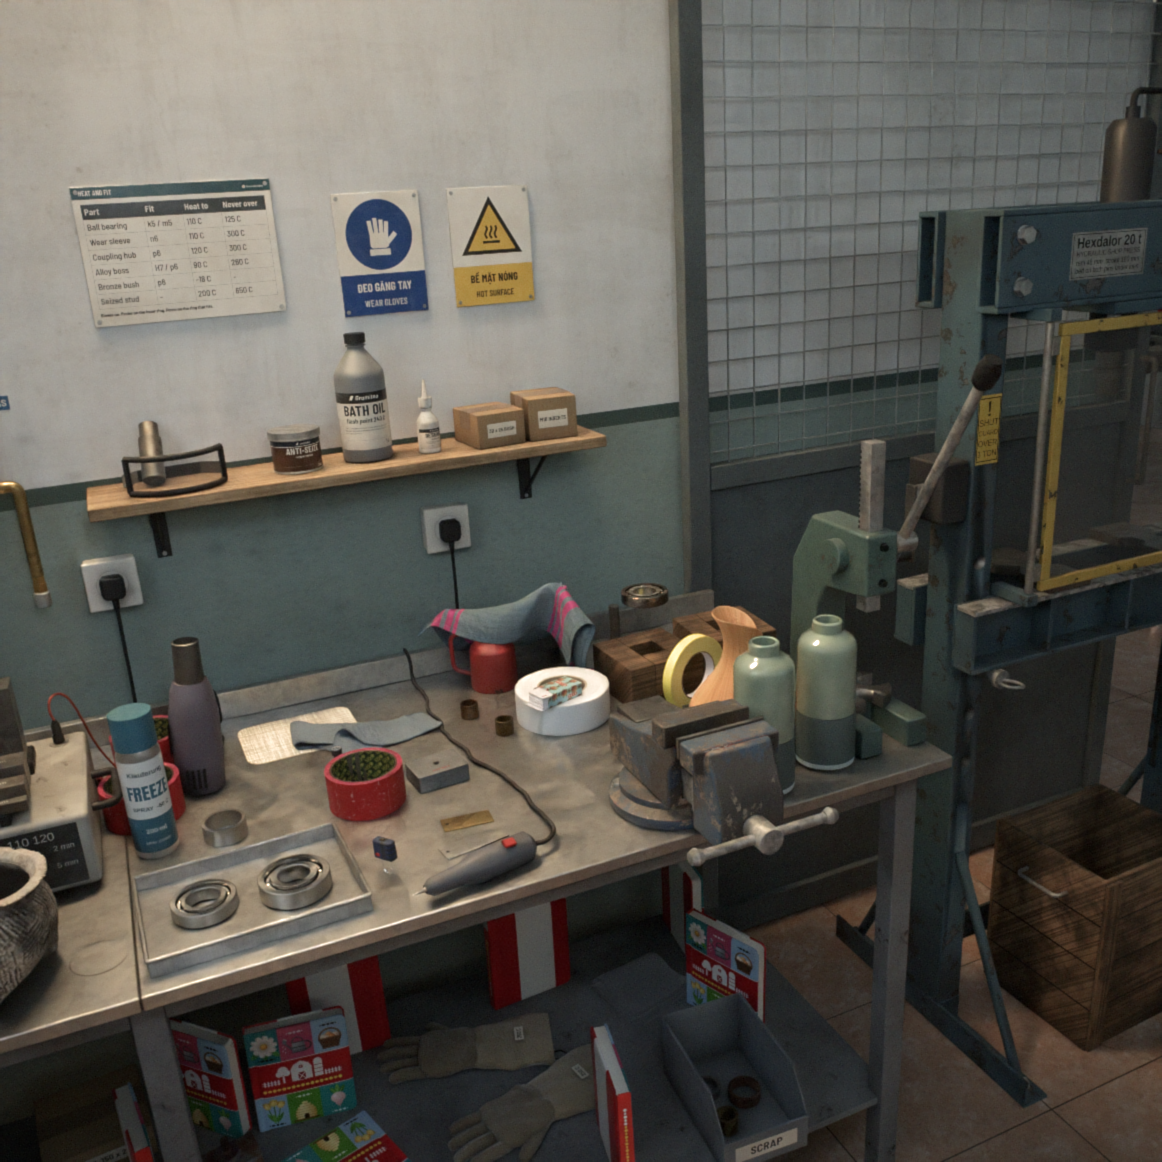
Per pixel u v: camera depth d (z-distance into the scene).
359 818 1.539
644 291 2.087
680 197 2.016
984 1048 2.147
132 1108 1.660
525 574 2.155
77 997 1.212
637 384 2.137
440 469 1.844
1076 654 2.831
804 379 2.253
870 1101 1.857
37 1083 2.040
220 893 1.353
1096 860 2.448
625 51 1.941
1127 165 1.870
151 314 1.747
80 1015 1.185
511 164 1.916
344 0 1.734
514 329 2.004
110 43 1.622
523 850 1.398
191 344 1.788
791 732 1.516
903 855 1.700
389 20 1.770
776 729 1.372
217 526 1.887
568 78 1.914
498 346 2.001
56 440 1.746
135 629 1.880
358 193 1.824
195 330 1.784
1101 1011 2.166
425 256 1.901
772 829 1.308
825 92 2.123
